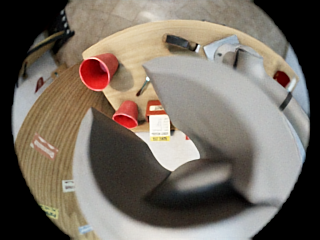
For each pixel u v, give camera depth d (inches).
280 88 1.98
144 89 12.95
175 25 5.66
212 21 18.07
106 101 16.42
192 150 14.59
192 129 2.30
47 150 3.71
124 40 6.89
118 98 14.30
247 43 4.85
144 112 17.38
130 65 9.68
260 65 3.01
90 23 15.55
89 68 7.18
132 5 14.00
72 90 7.99
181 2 13.15
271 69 5.58
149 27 5.90
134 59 9.05
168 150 15.33
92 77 8.14
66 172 5.50
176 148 15.33
